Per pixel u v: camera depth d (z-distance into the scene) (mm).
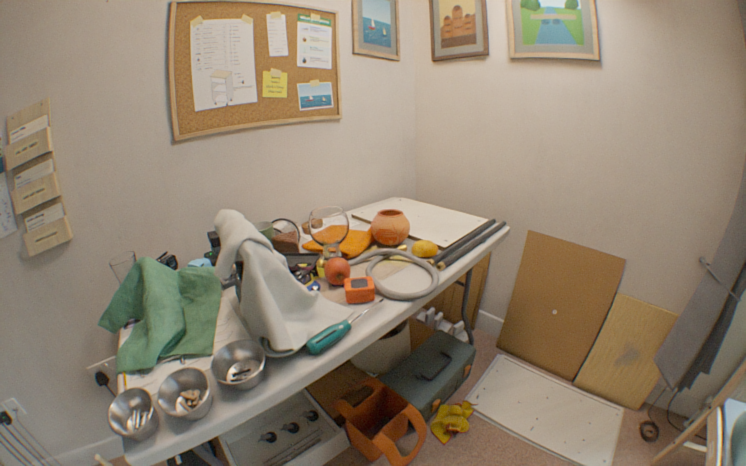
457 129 1174
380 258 721
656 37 433
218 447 734
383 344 1010
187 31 514
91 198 459
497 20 840
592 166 796
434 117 1240
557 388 947
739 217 325
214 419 287
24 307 278
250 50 679
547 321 1052
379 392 864
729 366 379
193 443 256
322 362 417
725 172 389
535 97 870
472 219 959
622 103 634
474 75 1017
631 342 757
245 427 806
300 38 779
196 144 669
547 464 647
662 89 500
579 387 928
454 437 841
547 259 1023
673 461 380
